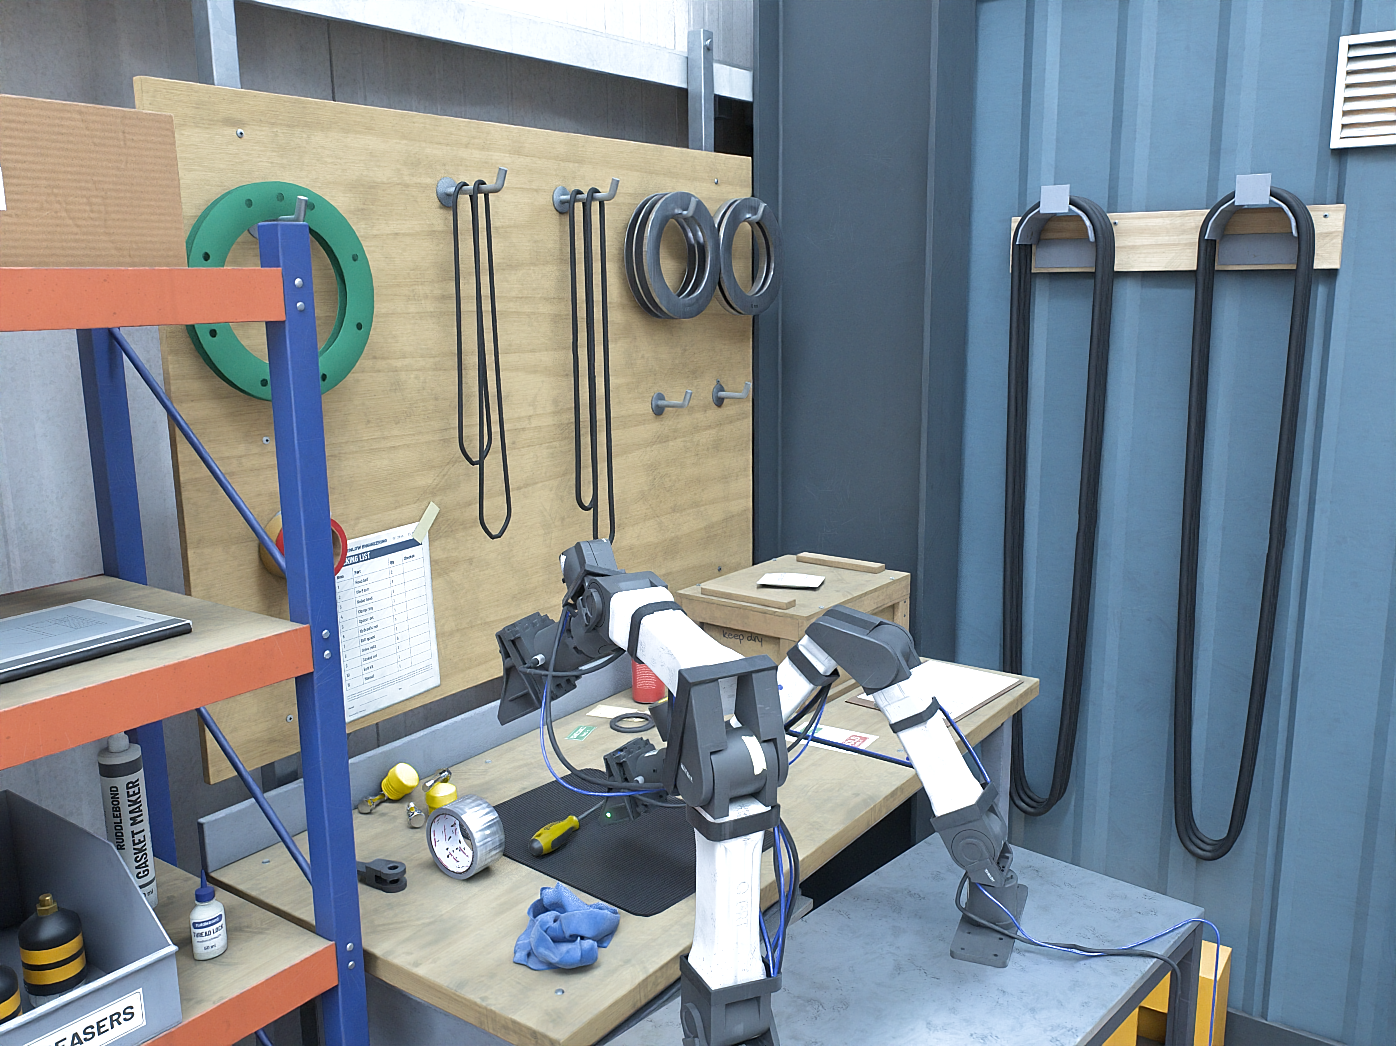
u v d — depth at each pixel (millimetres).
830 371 2884
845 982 1424
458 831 1774
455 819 1768
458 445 2072
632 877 1706
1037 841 2926
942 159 2579
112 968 1381
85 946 1414
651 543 2550
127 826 1506
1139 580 2674
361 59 2136
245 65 1955
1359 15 2245
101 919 1376
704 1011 1144
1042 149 2625
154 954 1268
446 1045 1624
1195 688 2631
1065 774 2752
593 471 2247
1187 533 2464
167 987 1286
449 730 2098
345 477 1886
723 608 2421
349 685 1936
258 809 1796
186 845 2022
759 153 2795
